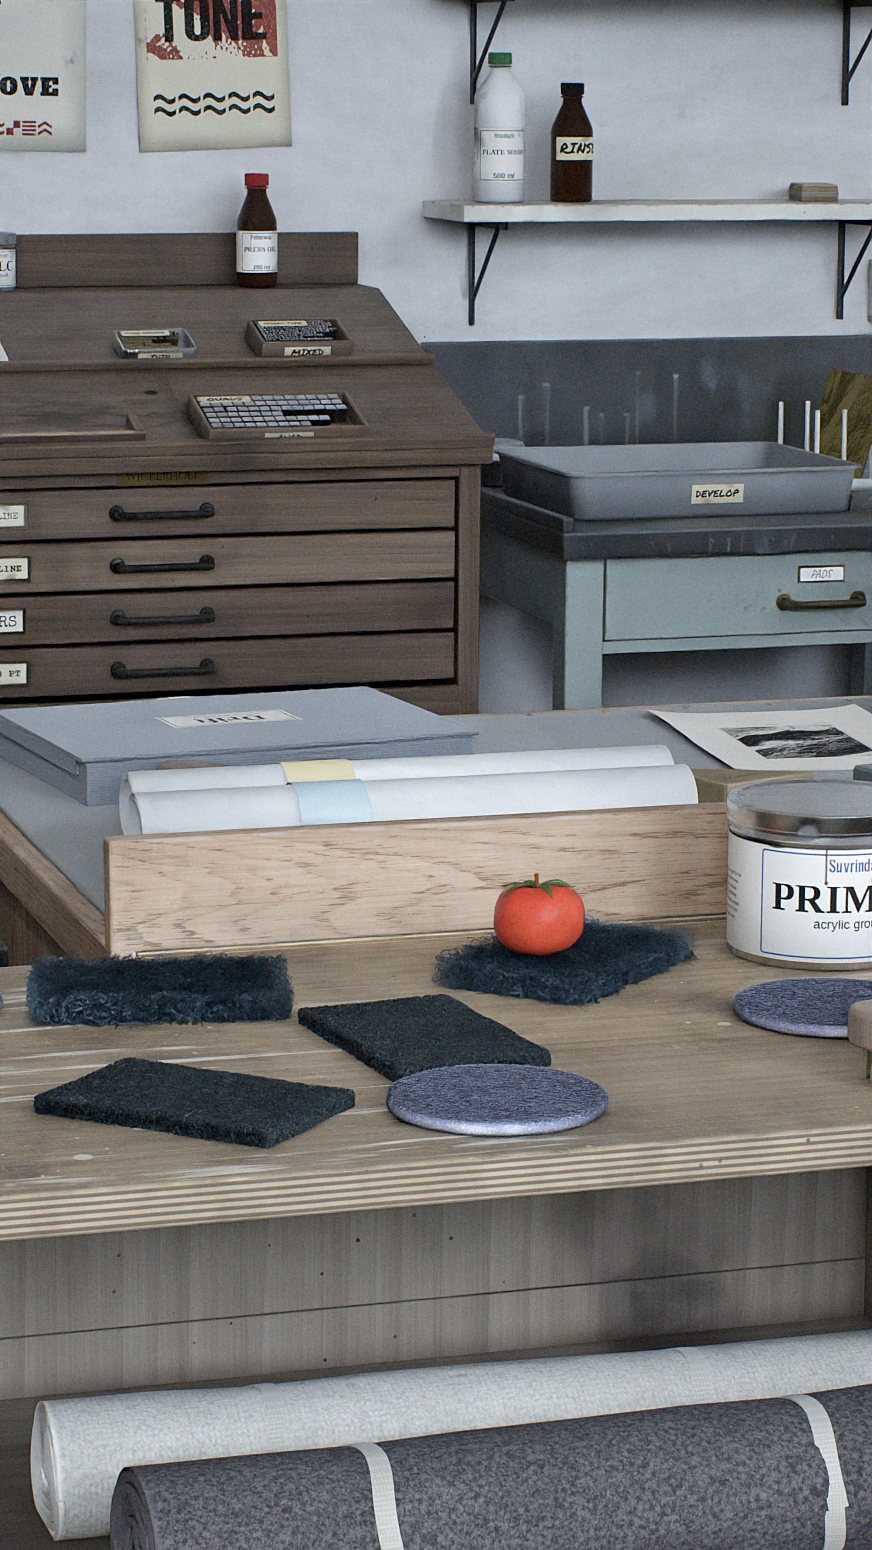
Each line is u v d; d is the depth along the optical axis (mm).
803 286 5347
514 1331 2517
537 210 5012
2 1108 2063
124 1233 2423
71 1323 2423
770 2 5255
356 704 3144
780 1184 2555
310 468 4559
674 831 2543
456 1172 1973
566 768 2709
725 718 3304
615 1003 2302
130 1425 2183
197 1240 2439
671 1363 2282
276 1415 2204
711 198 5282
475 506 4629
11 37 4952
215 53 5035
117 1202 1921
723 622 4730
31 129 4980
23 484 4459
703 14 5230
